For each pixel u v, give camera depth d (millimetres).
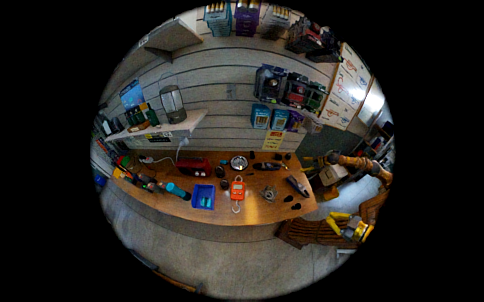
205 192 484
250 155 697
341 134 631
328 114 479
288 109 478
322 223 435
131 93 235
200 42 177
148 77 224
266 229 905
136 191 350
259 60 276
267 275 358
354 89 240
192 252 551
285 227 777
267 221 381
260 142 695
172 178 518
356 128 528
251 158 701
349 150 874
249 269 454
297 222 763
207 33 148
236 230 893
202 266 419
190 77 314
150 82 254
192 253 539
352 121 476
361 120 420
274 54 244
